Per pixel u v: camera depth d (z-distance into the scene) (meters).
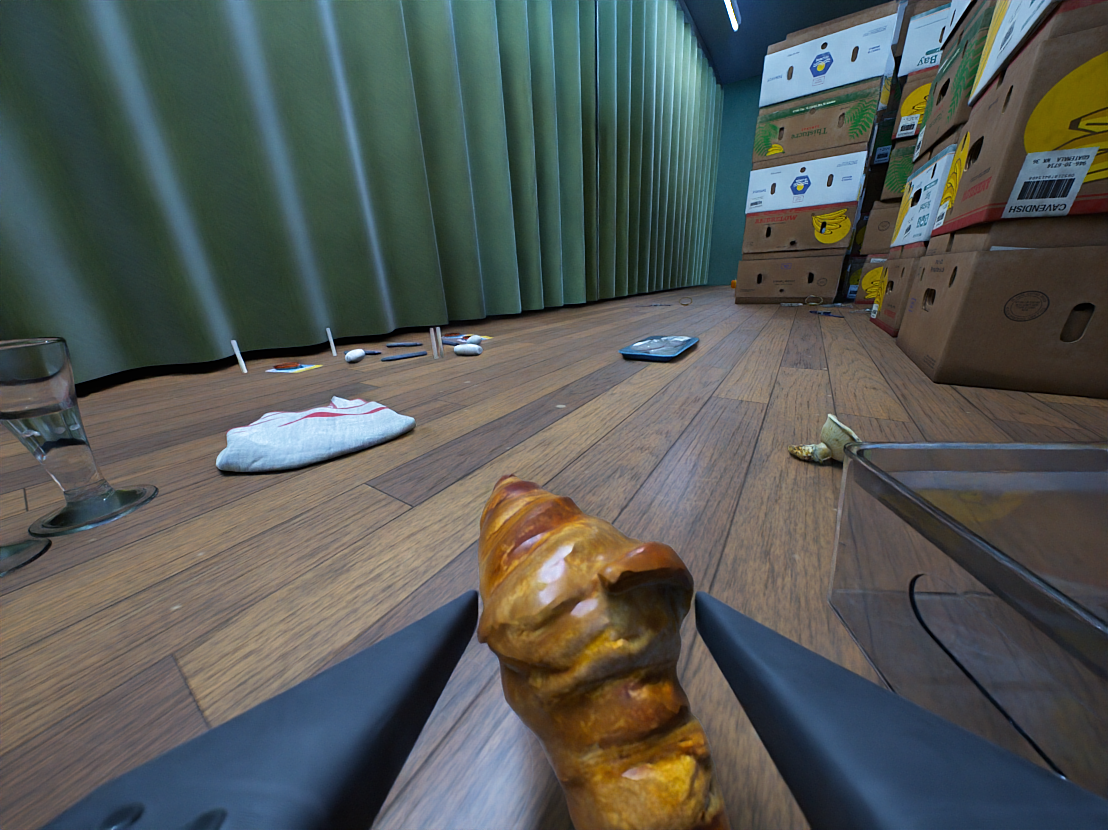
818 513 0.293
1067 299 0.490
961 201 0.627
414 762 0.150
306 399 0.651
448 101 1.311
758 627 0.099
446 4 1.225
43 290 0.678
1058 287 0.491
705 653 0.189
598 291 2.501
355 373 0.830
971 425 0.438
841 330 1.127
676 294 3.355
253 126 0.878
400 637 0.096
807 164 1.776
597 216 2.378
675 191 3.435
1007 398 0.519
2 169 0.640
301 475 0.387
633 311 1.963
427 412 0.560
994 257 0.515
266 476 0.387
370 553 0.270
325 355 1.067
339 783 0.056
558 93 1.903
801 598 0.218
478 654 0.193
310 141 1.028
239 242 0.939
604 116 2.287
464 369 0.824
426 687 0.085
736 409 0.520
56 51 0.658
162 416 0.593
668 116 3.063
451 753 0.153
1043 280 0.496
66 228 0.735
